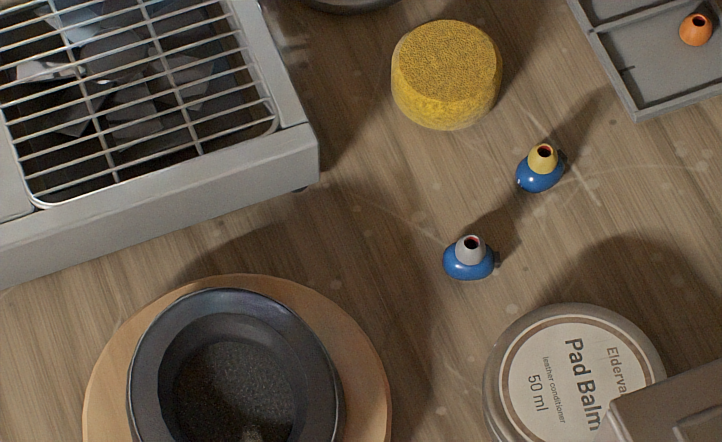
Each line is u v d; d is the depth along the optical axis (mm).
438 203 663
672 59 691
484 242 633
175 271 649
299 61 694
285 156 630
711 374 428
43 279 647
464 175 668
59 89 643
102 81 657
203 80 644
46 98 668
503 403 597
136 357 593
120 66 659
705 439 419
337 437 580
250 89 688
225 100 667
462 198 664
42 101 667
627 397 425
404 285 646
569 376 602
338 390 588
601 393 599
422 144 675
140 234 642
